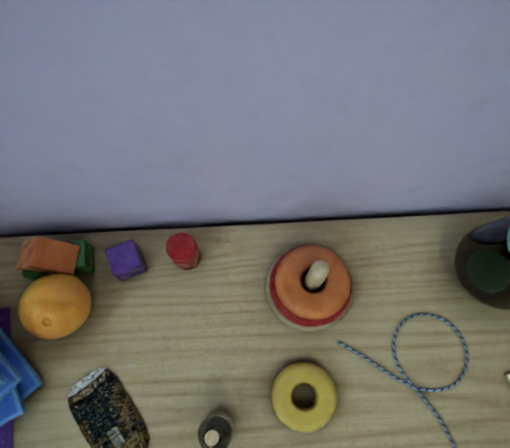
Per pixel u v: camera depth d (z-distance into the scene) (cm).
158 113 38.1
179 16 28.0
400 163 50.6
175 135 41.7
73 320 54.5
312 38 30.5
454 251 63.9
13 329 60.0
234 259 63.2
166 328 60.2
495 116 42.2
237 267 62.9
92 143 42.3
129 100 36.1
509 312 61.4
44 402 57.4
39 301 52.7
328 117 40.2
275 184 54.2
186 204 59.0
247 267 62.9
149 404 57.4
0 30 28.7
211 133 41.7
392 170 52.4
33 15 27.6
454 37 31.5
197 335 60.0
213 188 54.3
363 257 63.5
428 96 38.2
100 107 36.8
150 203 57.9
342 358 59.3
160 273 62.5
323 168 50.6
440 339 60.2
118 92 35.0
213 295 61.6
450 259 63.6
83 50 30.5
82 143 42.3
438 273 62.9
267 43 30.7
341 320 60.8
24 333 59.9
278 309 58.1
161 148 43.9
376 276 62.7
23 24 28.2
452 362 59.4
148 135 41.4
